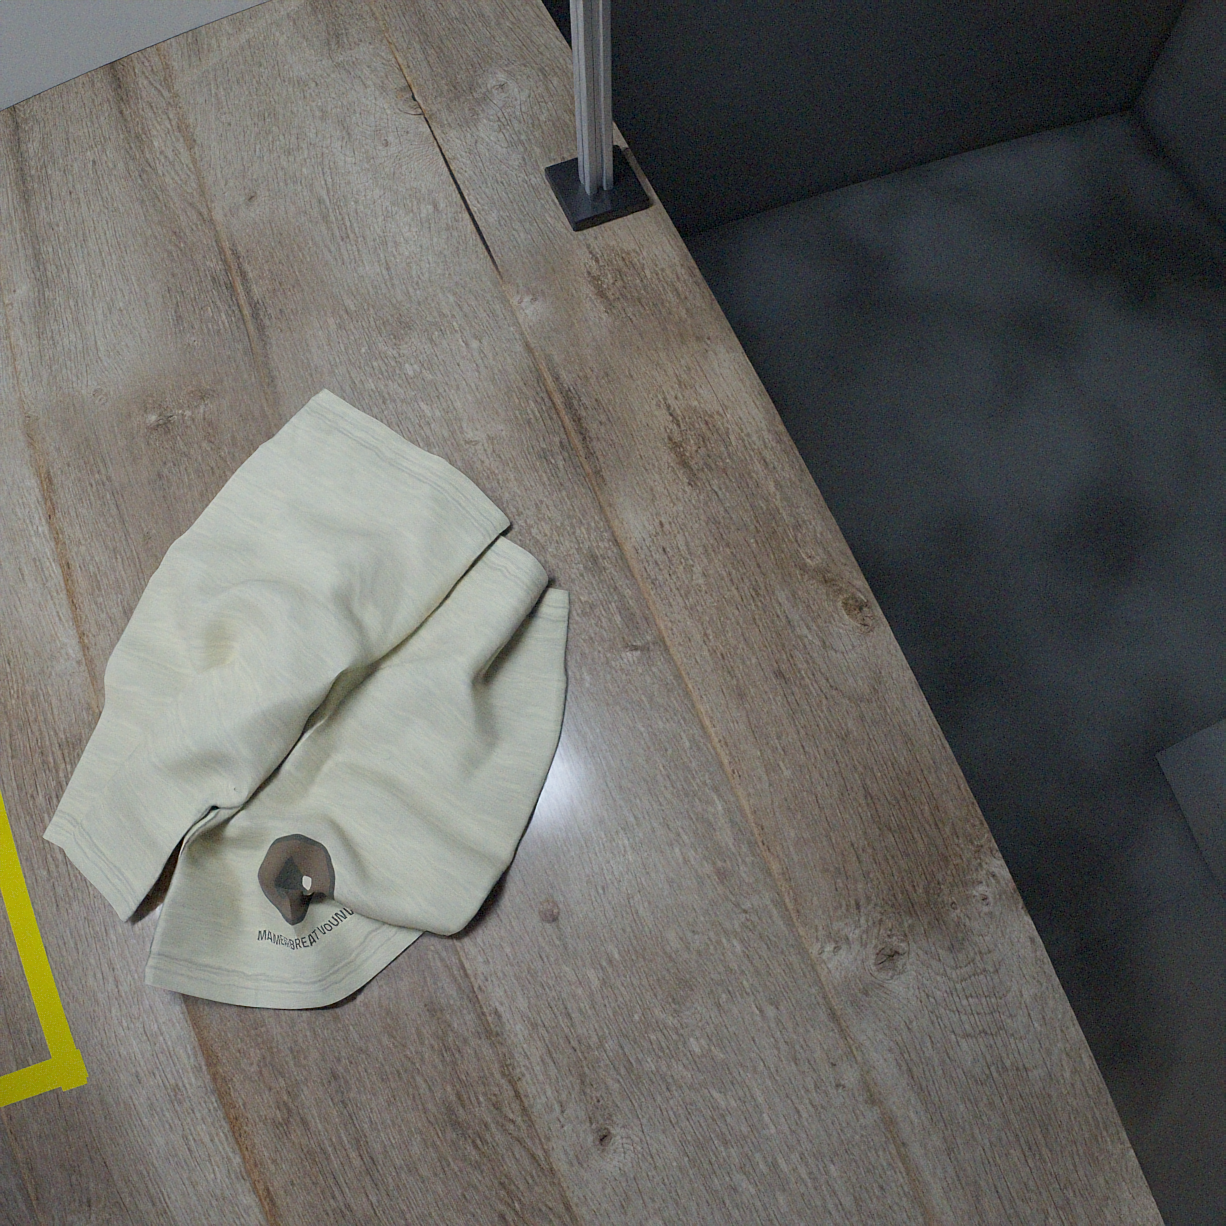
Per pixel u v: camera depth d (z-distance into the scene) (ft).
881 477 5.664
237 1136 2.139
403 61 2.947
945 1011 2.203
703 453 2.572
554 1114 2.155
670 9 4.462
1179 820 5.125
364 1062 2.187
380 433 2.563
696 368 2.637
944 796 2.335
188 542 2.483
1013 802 5.170
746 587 2.476
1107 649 5.384
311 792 2.320
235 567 2.439
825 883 2.286
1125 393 5.807
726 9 4.573
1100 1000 4.884
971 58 5.461
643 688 2.412
